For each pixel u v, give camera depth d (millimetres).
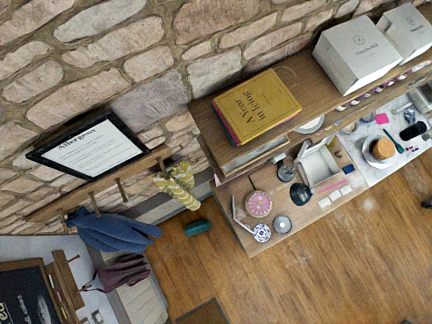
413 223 2544
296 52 881
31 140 600
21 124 529
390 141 1662
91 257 1634
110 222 1275
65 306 1095
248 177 1792
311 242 2531
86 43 442
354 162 1803
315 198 1746
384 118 1881
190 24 532
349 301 2377
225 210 1738
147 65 577
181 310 2398
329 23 791
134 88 633
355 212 2592
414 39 753
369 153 1718
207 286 2450
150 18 466
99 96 590
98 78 539
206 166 1727
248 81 758
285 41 780
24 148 606
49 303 1053
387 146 1653
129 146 815
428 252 2461
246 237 1692
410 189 2635
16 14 316
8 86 424
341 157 1814
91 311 1340
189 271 2488
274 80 758
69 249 1456
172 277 2477
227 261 2504
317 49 813
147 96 690
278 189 1767
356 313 2345
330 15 755
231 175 1063
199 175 1756
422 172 2679
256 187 1773
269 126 722
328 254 2497
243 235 1696
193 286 2452
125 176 1055
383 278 2419
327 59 792
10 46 356
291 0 608
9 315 797
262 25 640
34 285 1023
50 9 343
